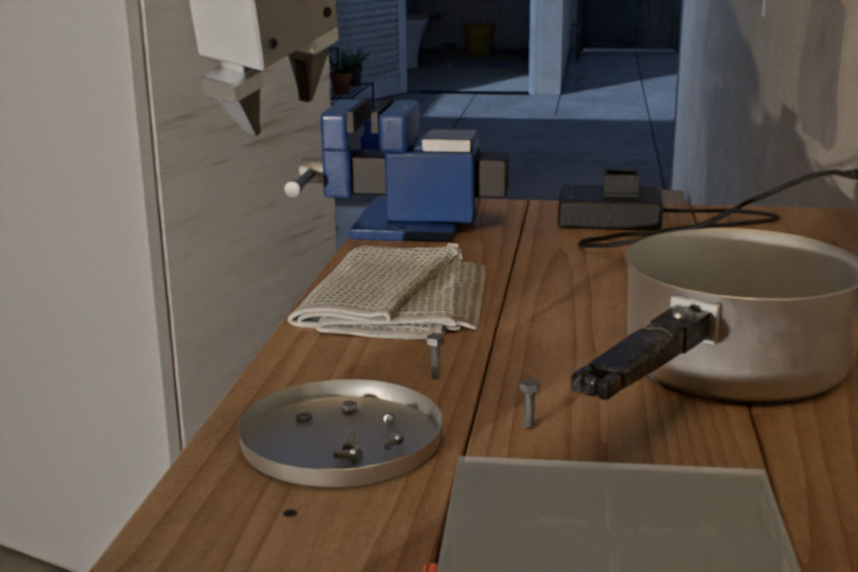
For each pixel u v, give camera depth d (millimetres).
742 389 818
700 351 821
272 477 730
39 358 2055
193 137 1883
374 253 1118
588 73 8799
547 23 7644
